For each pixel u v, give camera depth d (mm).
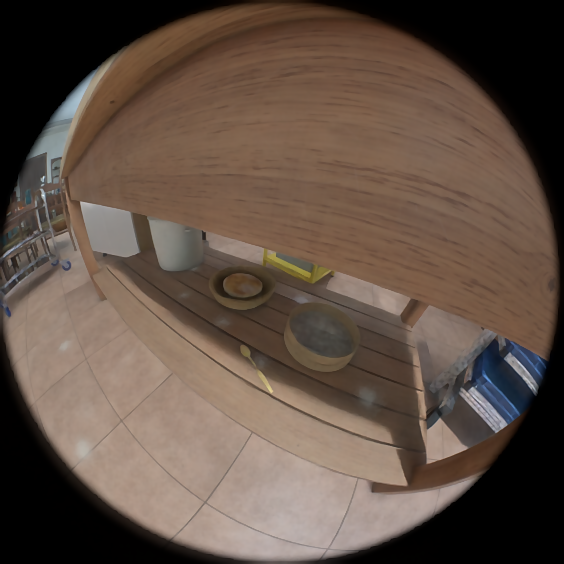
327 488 316
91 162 176
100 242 1097
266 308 731
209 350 513
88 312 714
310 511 251
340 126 51
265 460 390
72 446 182
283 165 68
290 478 346
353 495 286
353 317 749
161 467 298
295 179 69
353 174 58
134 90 72
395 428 340
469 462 101
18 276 497
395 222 59
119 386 471
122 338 656
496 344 434
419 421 346
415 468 223
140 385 507
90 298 808
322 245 77
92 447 235
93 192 212
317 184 66
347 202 64
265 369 487
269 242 90
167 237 762
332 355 527
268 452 413
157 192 116
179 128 80
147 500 182
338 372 502
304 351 485
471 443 311
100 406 375
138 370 555
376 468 254
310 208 72
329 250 77
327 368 487
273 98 54
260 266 1064
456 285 55
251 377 458
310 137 58
